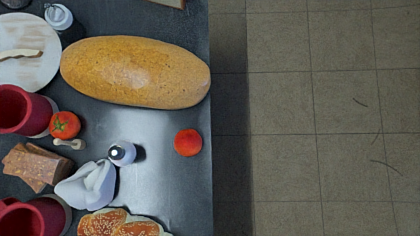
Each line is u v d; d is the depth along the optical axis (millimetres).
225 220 1289
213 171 1318
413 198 1300
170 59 538
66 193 503
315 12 1423
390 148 1330
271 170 1318
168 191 586
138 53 534
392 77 1375
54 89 616
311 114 1353
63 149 598
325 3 1429
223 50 1399
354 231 1281
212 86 1374
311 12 1423
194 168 592
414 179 1311
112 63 530
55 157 556
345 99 1362
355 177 1312
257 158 1326
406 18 1414
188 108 609
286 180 1312
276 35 1408
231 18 1421
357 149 1330
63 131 554
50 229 502
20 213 544
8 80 611
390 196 1301
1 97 535
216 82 1377
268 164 1322
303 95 1366
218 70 1385
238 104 1361
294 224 1285
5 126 544
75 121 565
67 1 643
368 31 1407
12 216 519
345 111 1354
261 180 1312
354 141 1335
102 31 634
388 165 1319
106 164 553
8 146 600
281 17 1420
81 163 594
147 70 528
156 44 550
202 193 585
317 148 1331
